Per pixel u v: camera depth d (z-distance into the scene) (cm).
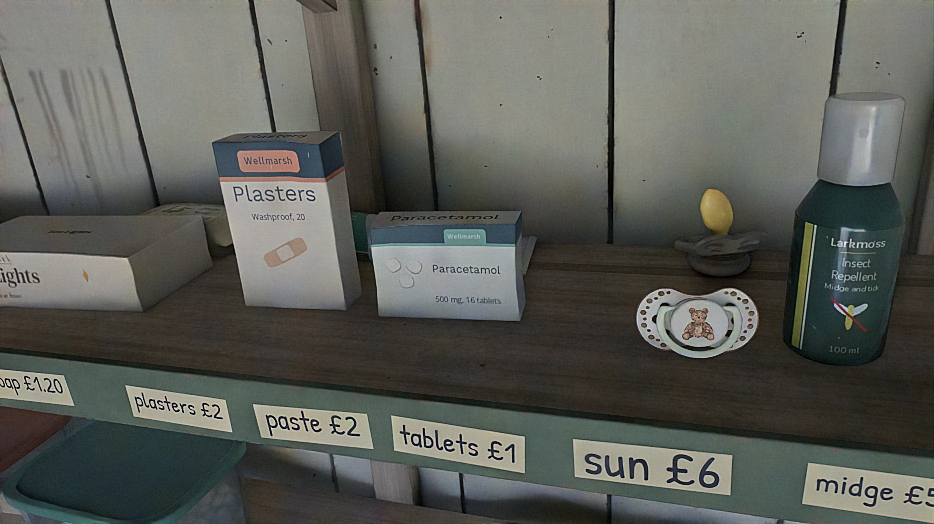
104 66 59.5
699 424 27.5
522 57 48.4
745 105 45.1
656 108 46.9
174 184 62.1
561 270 44.8
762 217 47.4
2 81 63.6
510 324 38.0
